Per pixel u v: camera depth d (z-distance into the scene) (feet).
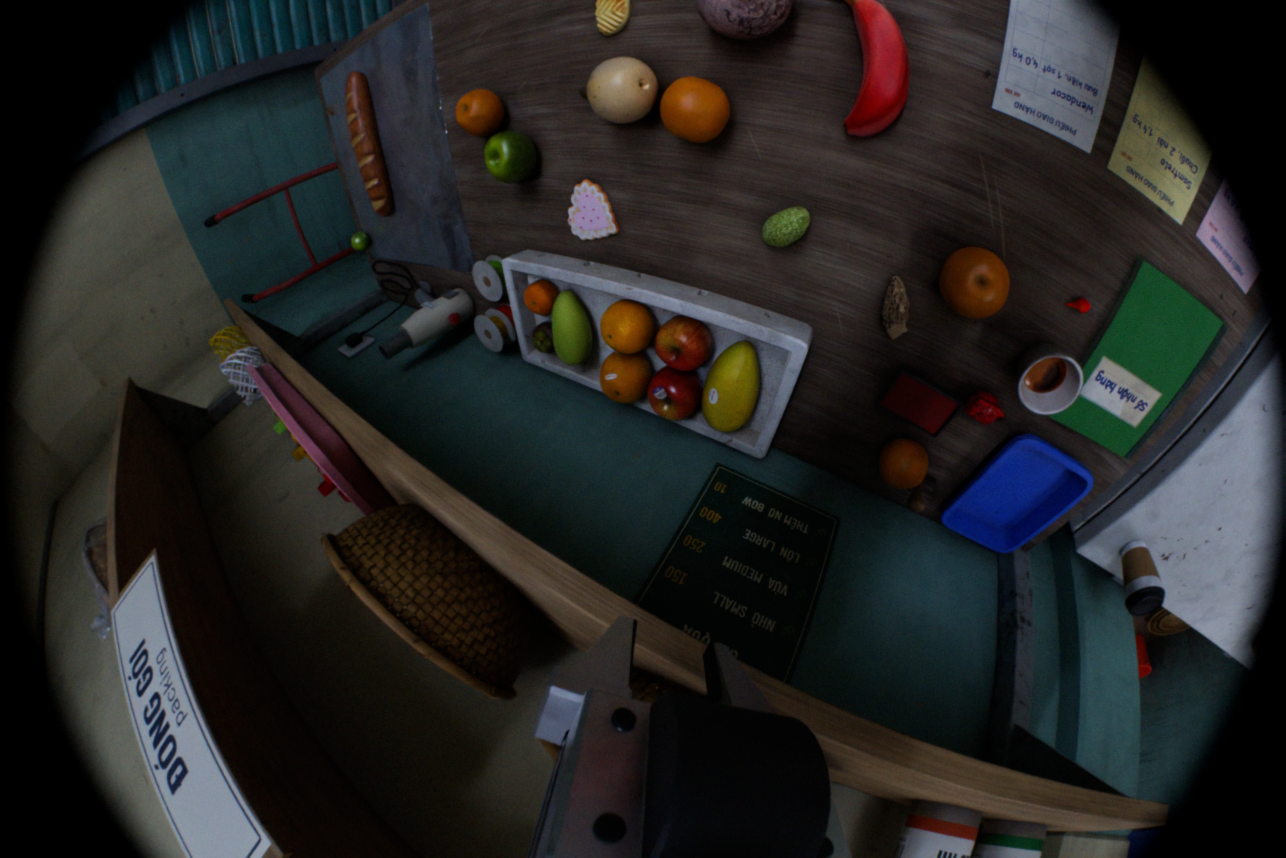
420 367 2.379
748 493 1.757
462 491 1.724
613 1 0.766
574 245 1.704
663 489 1.775
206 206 2.091
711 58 0.854
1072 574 1.269
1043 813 0.336
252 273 3.027
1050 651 1.145
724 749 0.189
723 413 1.597
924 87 0.621
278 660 1.084
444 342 2.583
